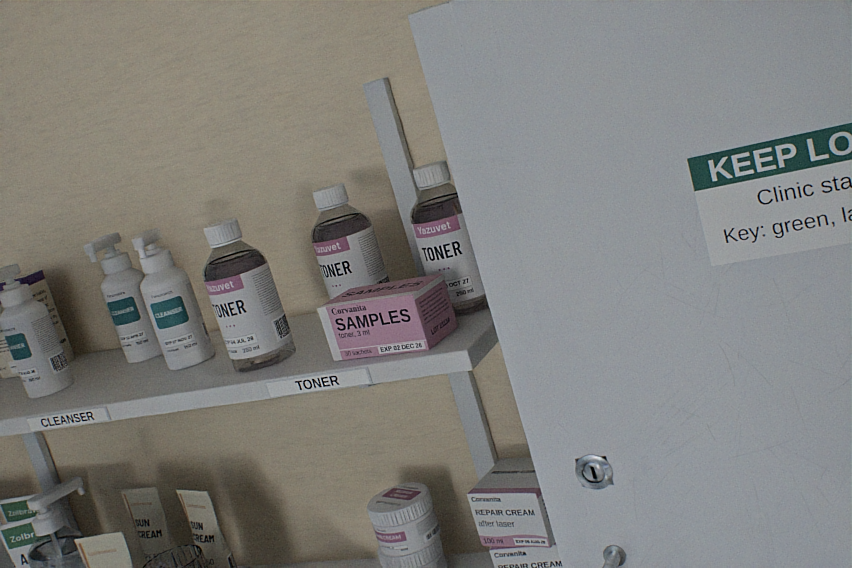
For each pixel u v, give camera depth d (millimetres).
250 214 1129
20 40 1174
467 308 945
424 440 1134
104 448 1323
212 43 1081
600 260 719
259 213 1125
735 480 731
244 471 1246
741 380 707
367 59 1021
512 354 768
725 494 738
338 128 1056
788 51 632
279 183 1103
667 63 661
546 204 721
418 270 1056
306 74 1051
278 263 1135
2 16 1173
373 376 857
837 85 628
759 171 660
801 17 624
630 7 659
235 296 925
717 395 717
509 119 713
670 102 668
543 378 764
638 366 733
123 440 1306
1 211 1264
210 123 1113
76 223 1226
